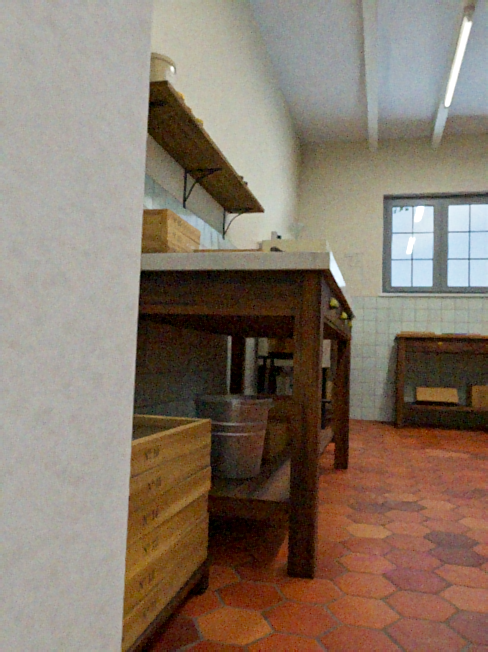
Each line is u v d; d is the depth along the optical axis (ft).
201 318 5.802
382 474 9.494
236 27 10.879
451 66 13.292
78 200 0.585
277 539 5.839
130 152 0.703
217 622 3.961
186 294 5.313
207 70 9.159
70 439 0.578
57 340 0.552
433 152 18.539
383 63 14.170
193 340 8.731
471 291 18.232
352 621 4.051
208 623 3.941
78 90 0.581
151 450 3.456
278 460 6.913
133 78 0.707
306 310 4.990
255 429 5.856
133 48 0.705
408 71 14.513
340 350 9.988
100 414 0.640
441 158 18.461
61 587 0.567
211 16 9.313
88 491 0.617
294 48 13.635
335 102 16.393
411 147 18.729
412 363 18.191
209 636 3.757
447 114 16.002
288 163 17.120
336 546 5.687
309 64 14.345
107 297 0.651
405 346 16.377
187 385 8.499
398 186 18.737
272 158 14.645
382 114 17.071
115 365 0.674
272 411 8.325
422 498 7.888
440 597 4.539
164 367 7.577
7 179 0.474
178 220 5.730
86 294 0.604
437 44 13.246
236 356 10.455
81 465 0.601
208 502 5.104
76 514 0.593
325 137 18.979
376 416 18.343
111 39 0.648
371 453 11.631
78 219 0.586
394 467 10.148
